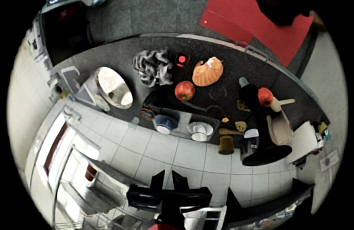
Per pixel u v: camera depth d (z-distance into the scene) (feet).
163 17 2.247
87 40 2.795
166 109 1.548
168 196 0.382
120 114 2.156
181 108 1.449
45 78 1.513
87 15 1.736
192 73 0.989
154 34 2.639
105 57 1.014
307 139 0.598
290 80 0.582
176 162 1.823
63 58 2.350
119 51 0.928
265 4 0.296
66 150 1.641
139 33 2.688
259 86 0.833
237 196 1.272
